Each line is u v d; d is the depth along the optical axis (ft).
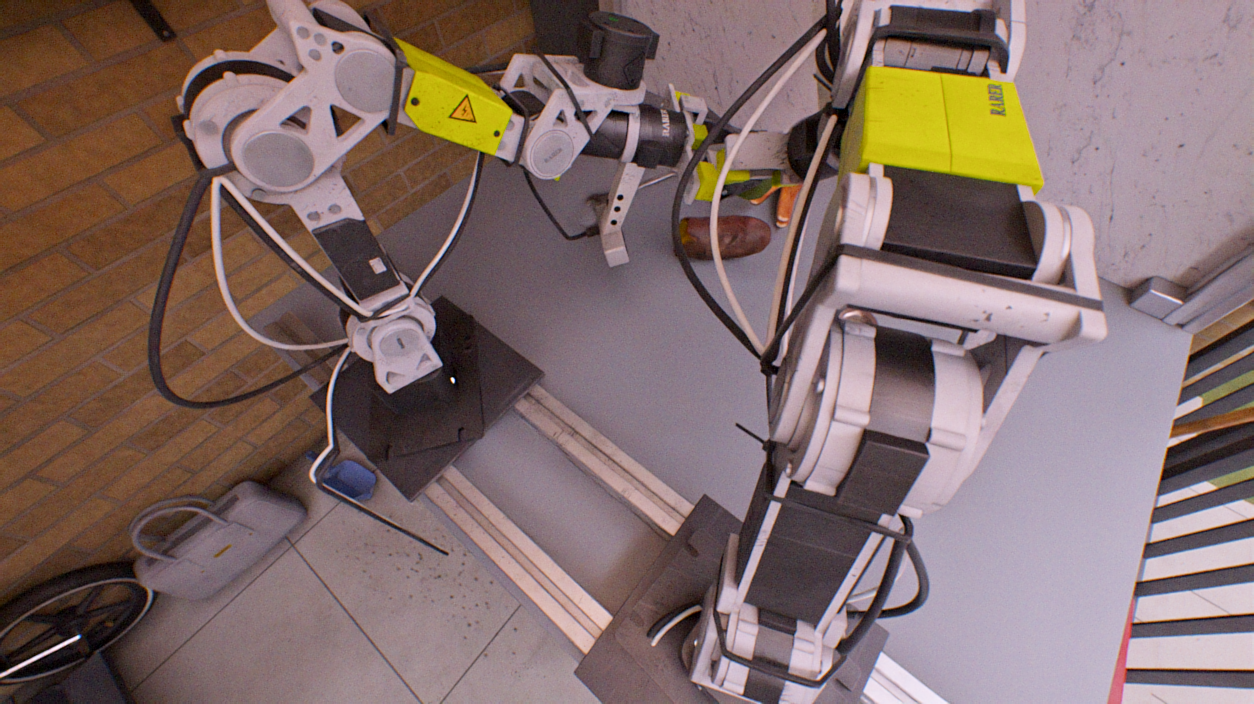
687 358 2.153
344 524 4.379
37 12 2.227
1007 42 0.783
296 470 4.672
